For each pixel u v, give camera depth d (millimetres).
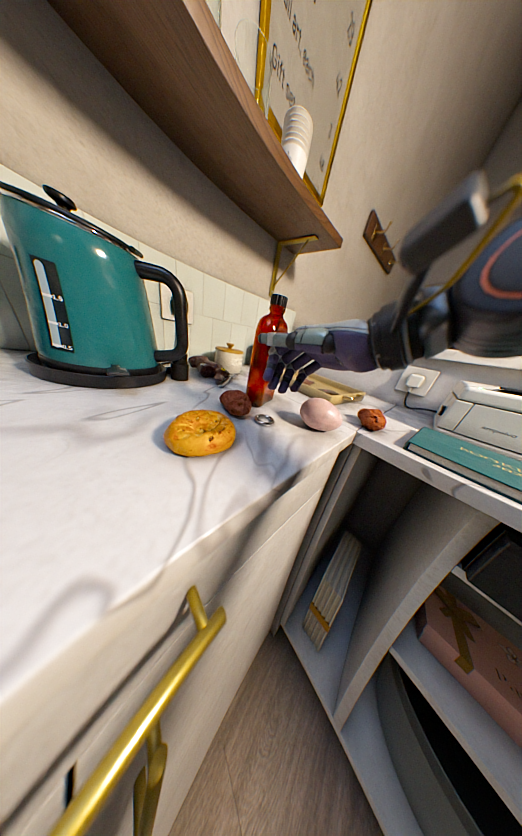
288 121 487
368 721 619
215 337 650
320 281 931
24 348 403
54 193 287
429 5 792
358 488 818
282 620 707
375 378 712
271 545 330
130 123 407
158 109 397
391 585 521
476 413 408
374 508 978
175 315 359
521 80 1492
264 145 383
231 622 330
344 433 360
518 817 382
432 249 107
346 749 586
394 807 559
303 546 577
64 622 103
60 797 173
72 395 285
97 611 106
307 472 259
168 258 486
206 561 189
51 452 187
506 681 427
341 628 738
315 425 325
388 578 575
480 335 145
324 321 1099
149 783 189
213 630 168
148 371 371
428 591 381
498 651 458
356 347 189
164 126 420
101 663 143
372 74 726
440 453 324
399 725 558
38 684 98
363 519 1027
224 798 566
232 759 593
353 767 578
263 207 532
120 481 170
